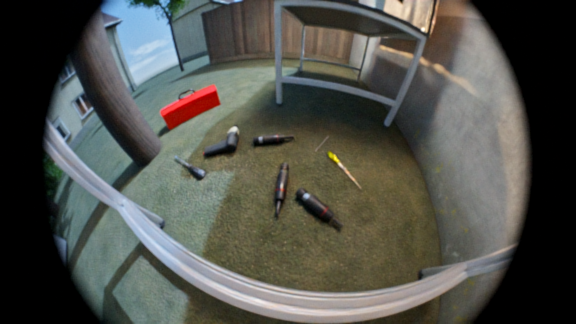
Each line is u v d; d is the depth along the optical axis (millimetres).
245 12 1706
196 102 804
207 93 820
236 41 2339
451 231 247
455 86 242
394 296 109
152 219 309
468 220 174
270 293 139
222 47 2466
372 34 822
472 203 175
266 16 1796
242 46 2453
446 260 207
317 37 2070
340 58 2340
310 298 134
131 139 410
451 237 235
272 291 142
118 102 269
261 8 1631
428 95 464
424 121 533
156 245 161
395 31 427
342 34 1869
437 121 422
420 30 229
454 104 279
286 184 478
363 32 881
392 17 259
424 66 430
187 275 137
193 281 133
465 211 203
